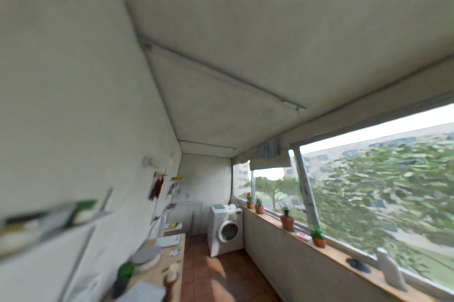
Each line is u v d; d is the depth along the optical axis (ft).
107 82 1.120
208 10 1.207
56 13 0.688
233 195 8.565
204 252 5.357
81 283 1.224
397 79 1.965
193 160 8.556
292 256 3.254
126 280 1.830
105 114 1.164
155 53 1.643
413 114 1.834
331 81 2.036
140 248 2.865
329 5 1.152
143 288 1.846
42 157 0.743
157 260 2.420
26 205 0.709
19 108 0.614
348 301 2.092
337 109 2.808
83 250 1.180
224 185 8.857
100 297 1.640
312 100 2.535
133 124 1.679
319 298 2.504
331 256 2.173
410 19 1.237
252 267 4.525
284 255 3.501
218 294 3.447
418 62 1.678
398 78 1.945
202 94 2.434
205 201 7.845
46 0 0.640
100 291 1.615
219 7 1.184
